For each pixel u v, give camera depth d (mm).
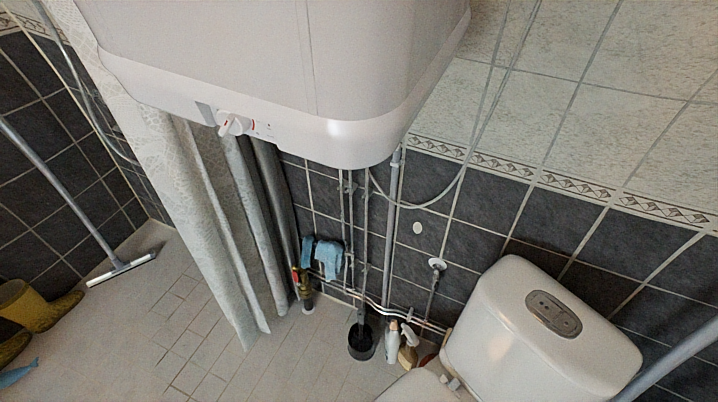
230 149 1091
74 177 1691
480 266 1197
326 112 433
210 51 448
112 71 549
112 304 1808
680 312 987
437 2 453
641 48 654
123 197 1939
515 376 943
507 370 958
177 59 482
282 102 452
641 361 815
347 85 404
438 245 1217
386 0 353
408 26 392
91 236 1852
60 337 1717
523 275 934
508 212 1004
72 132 1626
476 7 715
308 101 431
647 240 887
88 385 1587
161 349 1669
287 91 437
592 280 1037
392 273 1445
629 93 703
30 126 1497
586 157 816
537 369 866
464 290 1317
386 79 412
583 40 678
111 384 1585
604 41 667
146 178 1816
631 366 806
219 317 1760
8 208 1528
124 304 1807
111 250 1821
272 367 1614
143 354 1657
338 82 403
